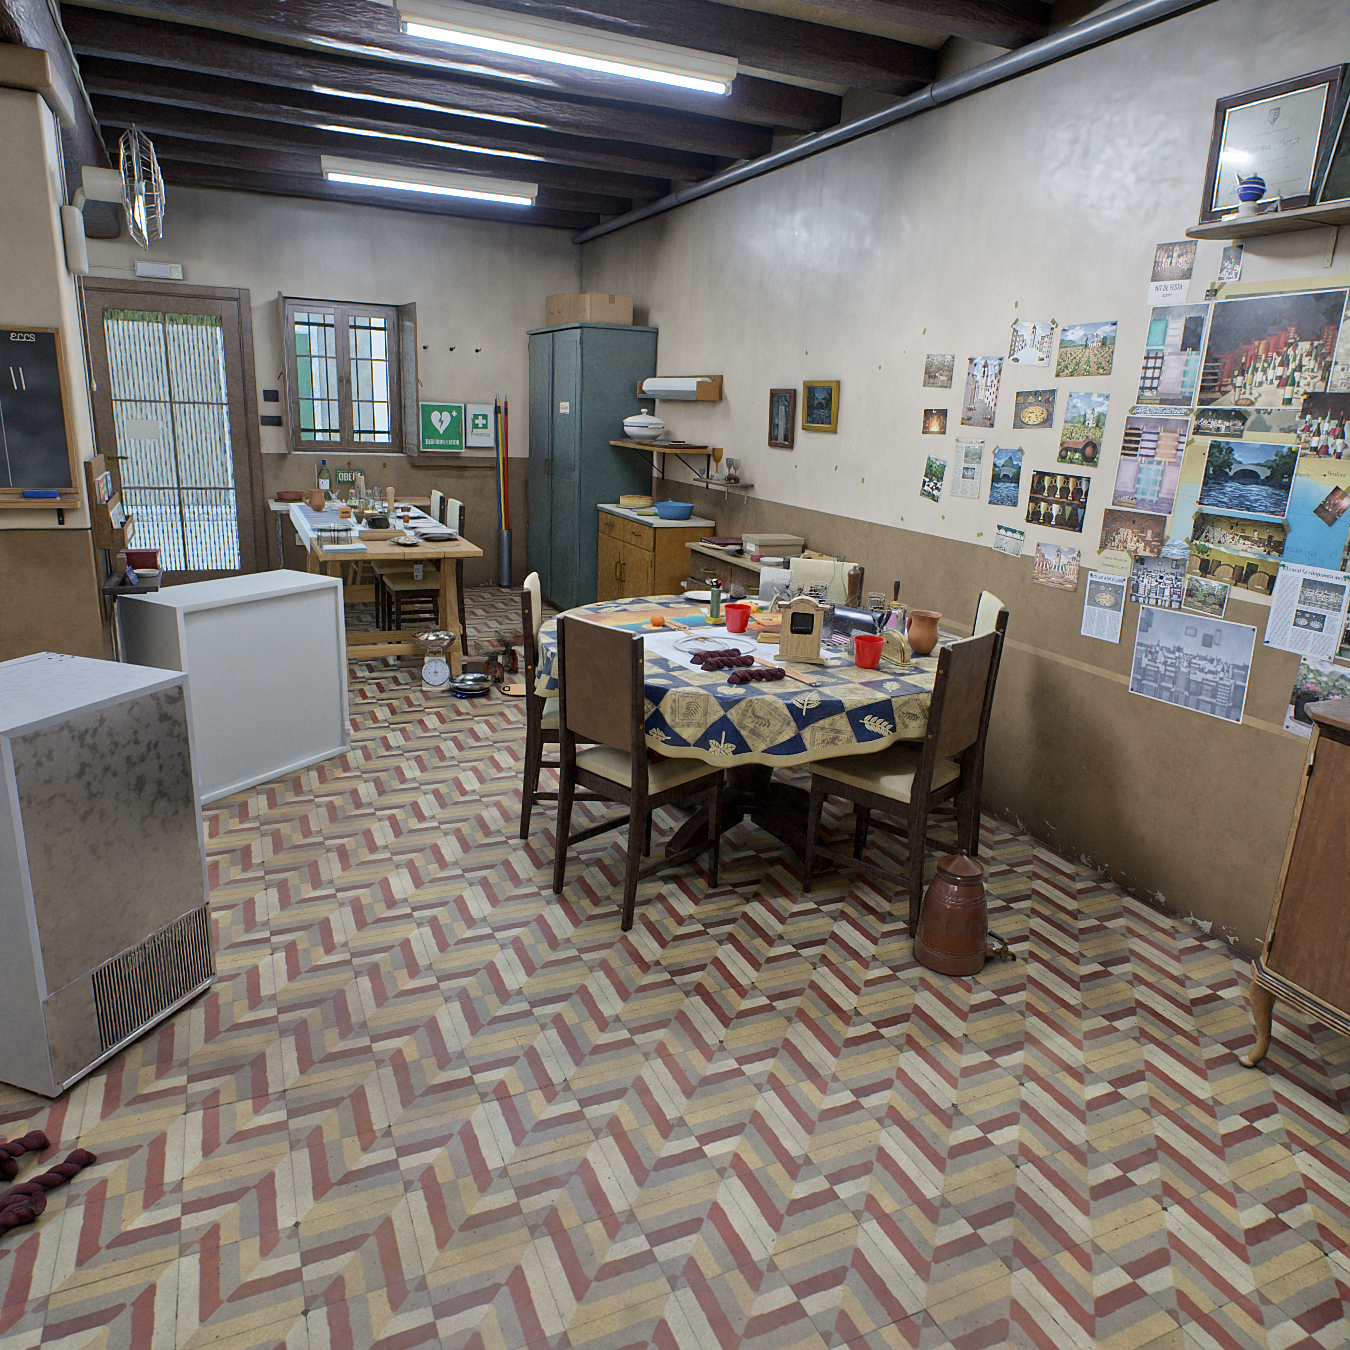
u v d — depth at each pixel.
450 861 3.301
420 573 5.700
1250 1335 1.701
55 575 3.146
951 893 2.722
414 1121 2.116
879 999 2.629
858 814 3.367
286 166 5.863
